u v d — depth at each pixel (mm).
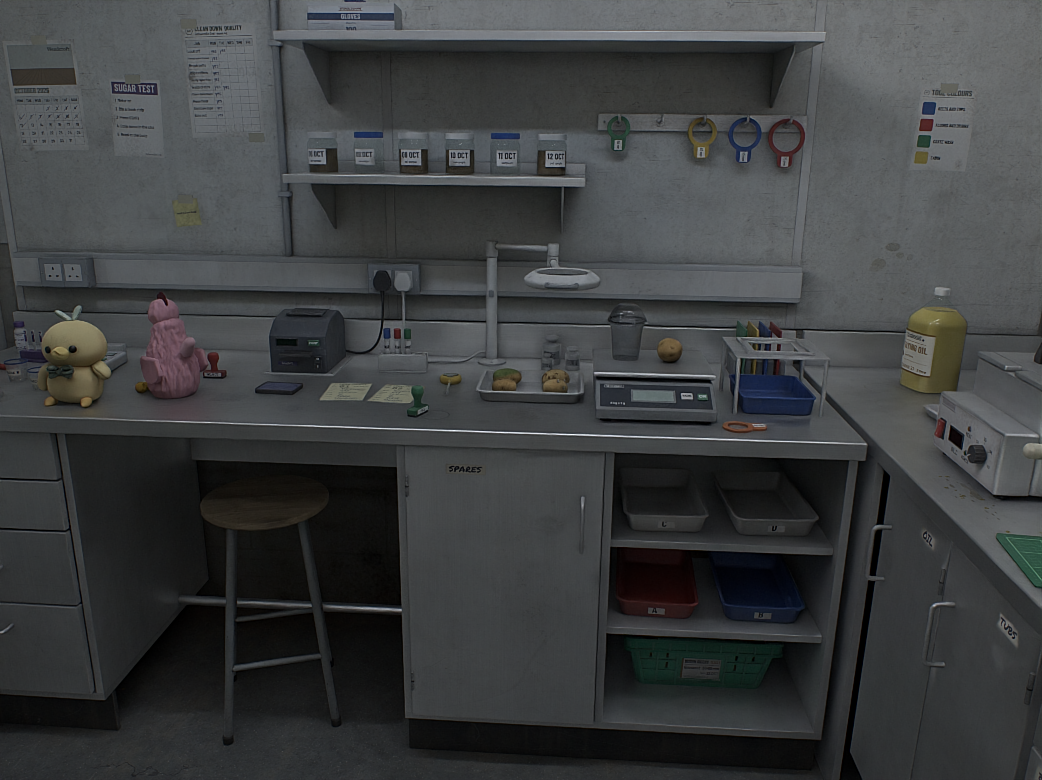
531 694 2030
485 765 2109
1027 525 1391
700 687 2197
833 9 2171
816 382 2239
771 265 2364
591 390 2137
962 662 1415
